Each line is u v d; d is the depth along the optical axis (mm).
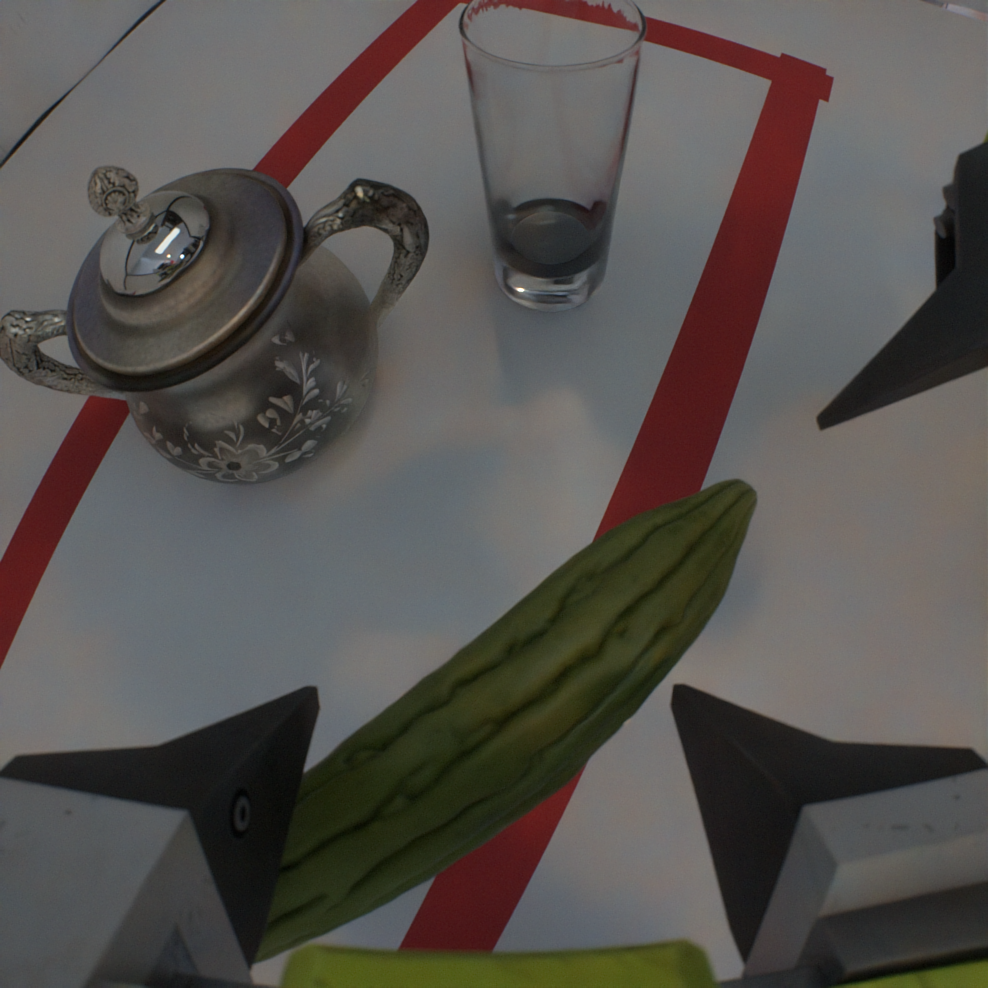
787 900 68
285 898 103
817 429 279
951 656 242
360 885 106
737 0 389
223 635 265
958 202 94
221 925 70
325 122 358
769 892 74
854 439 276
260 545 276
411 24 390
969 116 345
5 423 307
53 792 66
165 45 412
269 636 264
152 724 253
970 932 54
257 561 274
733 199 321
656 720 245
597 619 115
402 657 258
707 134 339
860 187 323
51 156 380
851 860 58
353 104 362
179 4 434
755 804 83
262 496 283
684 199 323
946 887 61
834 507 267
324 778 114
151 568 276
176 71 397
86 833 60
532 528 272
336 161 346
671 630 120
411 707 116
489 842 234
